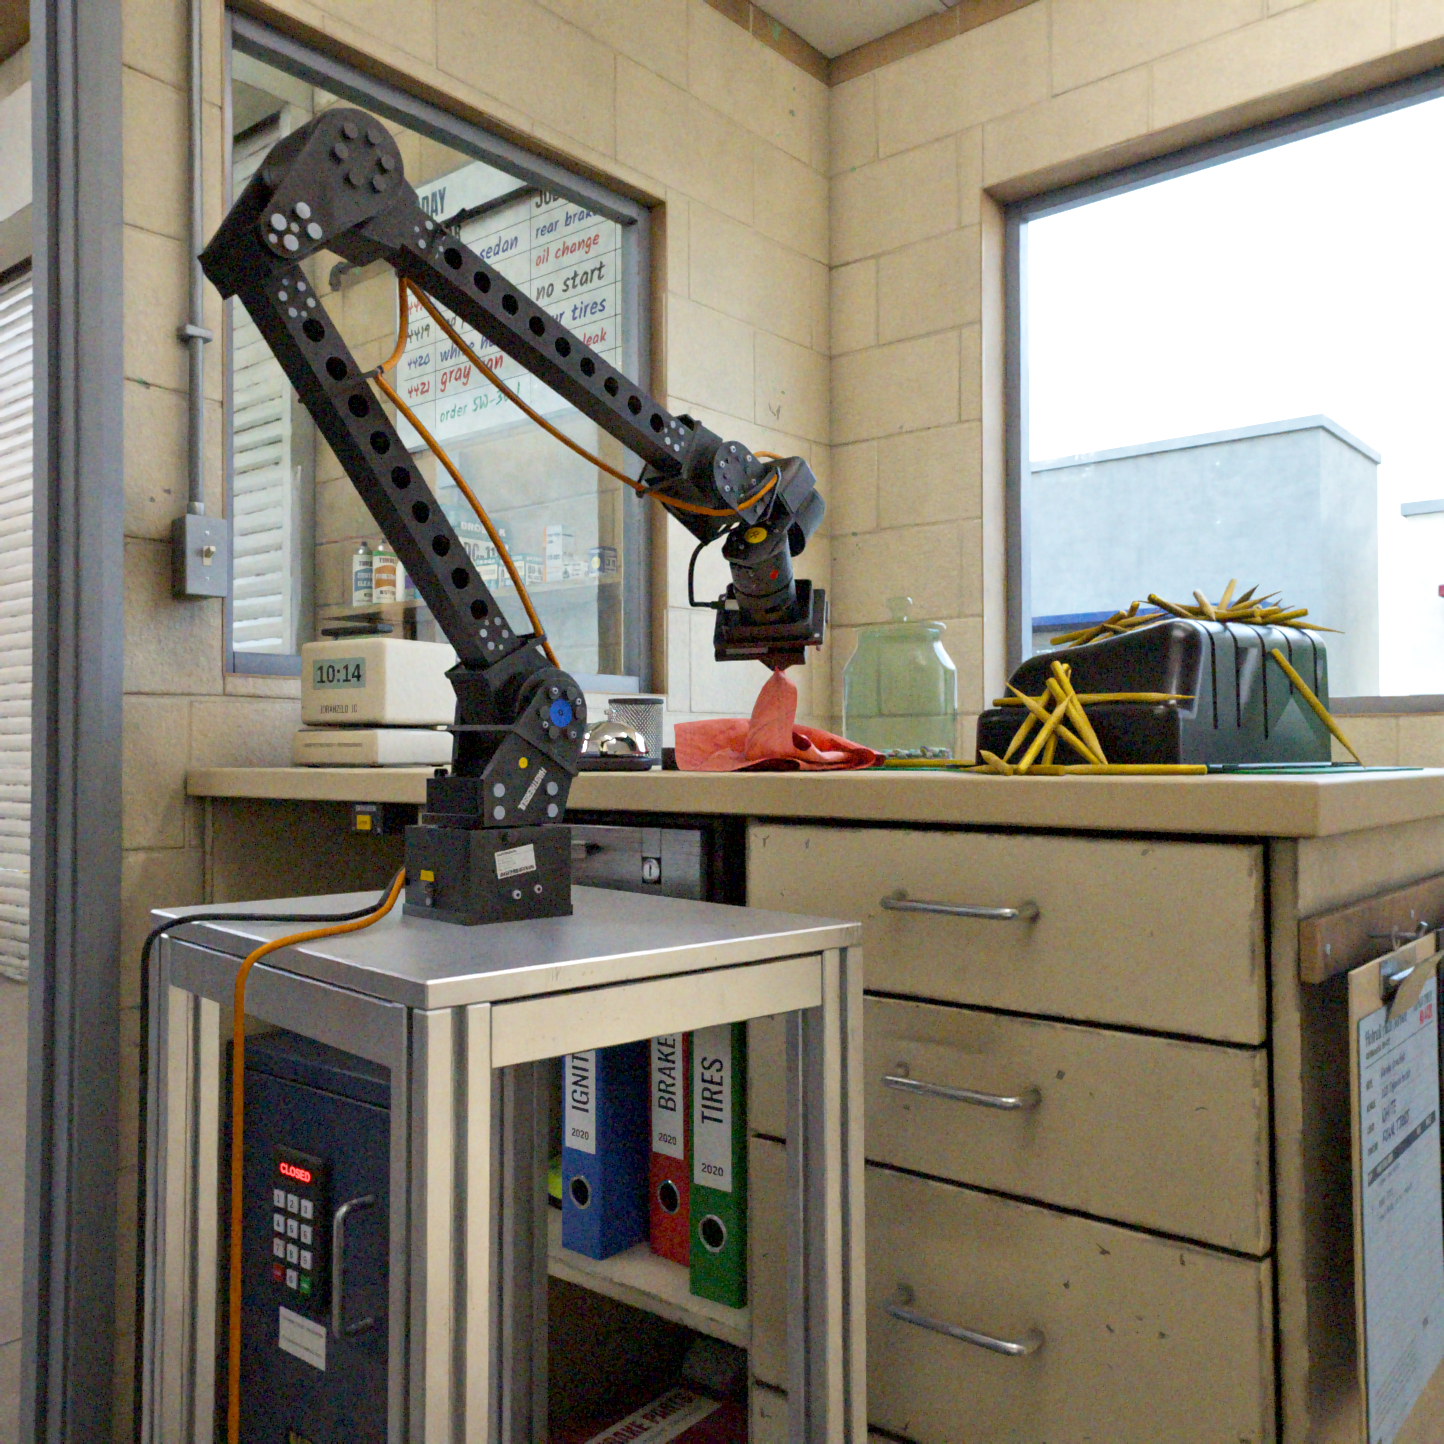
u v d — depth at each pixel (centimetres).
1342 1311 88.0
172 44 172.3
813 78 285.6
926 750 152.1
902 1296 97.5
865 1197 101.0
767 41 272.4
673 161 248.8
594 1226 128.9
